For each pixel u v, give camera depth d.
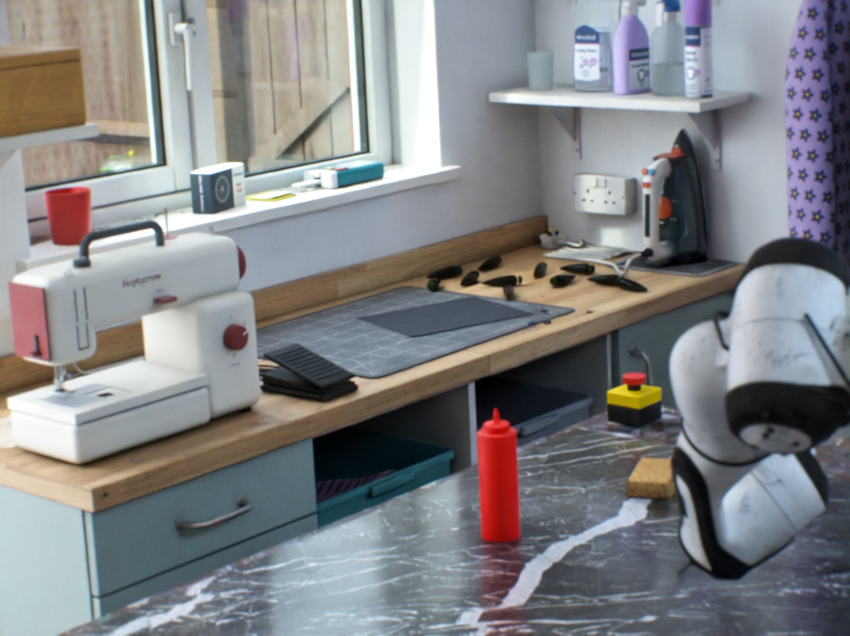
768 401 1.706
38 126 2.922
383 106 4.047
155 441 2.846
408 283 3.898
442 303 3.678
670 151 4.010
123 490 2.676
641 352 3.623
